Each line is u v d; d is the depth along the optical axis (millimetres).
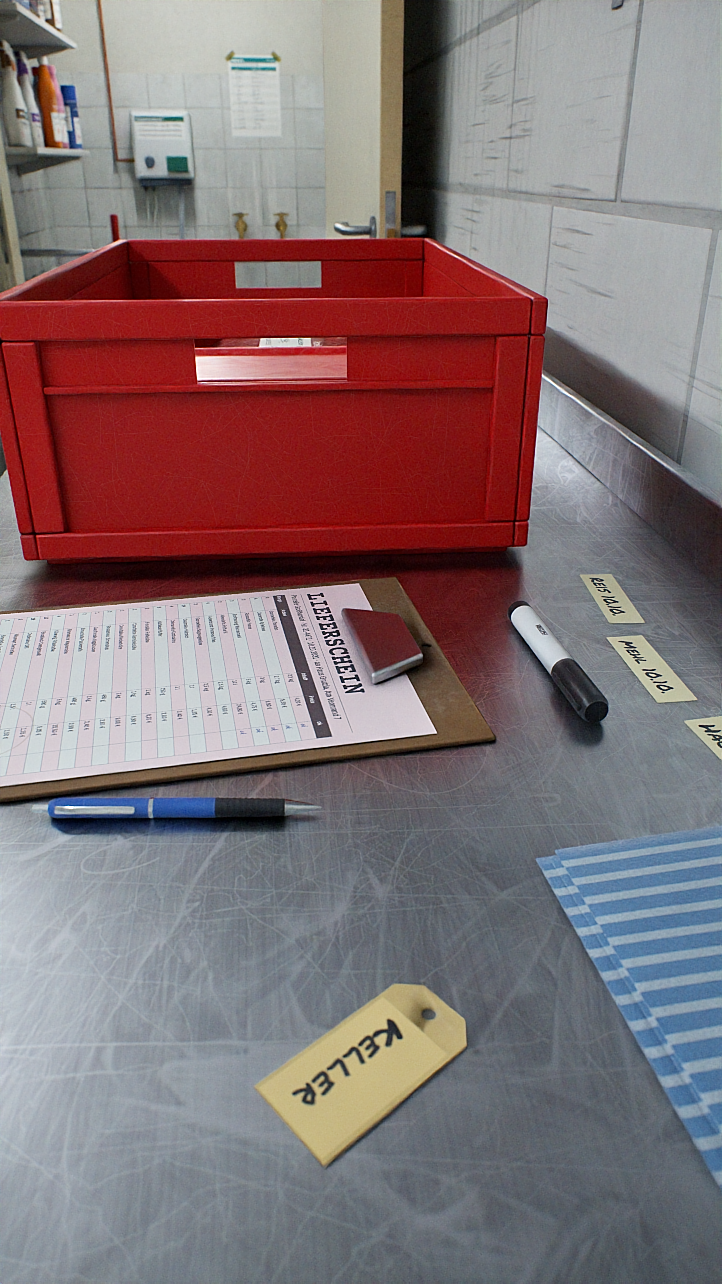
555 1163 294
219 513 719
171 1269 266
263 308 644
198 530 717
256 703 537
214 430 688
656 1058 326
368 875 414
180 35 3778
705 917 385
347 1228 276
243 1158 296
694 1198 284
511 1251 271
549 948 375
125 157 3956
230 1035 338
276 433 693
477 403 694
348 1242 273
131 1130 304
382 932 383
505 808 457
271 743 500
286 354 826
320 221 4157
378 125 1670
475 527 732
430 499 727
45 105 3043
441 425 700
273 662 581
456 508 732
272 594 673
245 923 387
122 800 446
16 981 360
